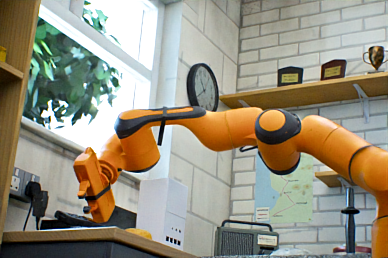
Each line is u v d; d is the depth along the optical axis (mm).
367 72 3195
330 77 3320
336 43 3509
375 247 1671
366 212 3146
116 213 2450
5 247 1720
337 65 3333
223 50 3630
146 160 1962
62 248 1631
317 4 3642
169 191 1894
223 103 3562
